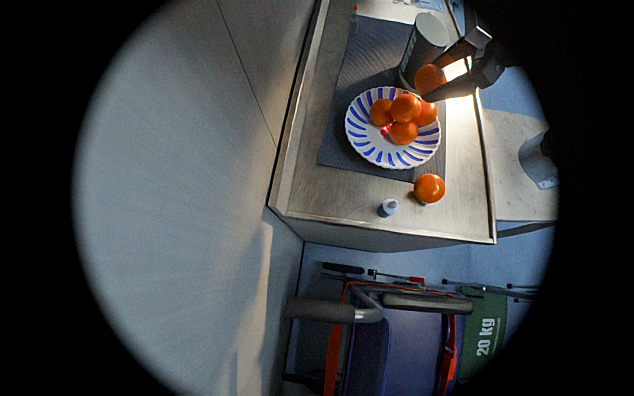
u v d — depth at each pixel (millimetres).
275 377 772
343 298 712
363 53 613
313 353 1067
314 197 489
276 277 582
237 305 317
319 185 498
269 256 478
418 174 492
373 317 316
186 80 151
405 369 617
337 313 304
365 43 627
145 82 115
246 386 396
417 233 444
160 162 140
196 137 177
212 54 176
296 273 1038
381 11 684
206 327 226
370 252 1212
